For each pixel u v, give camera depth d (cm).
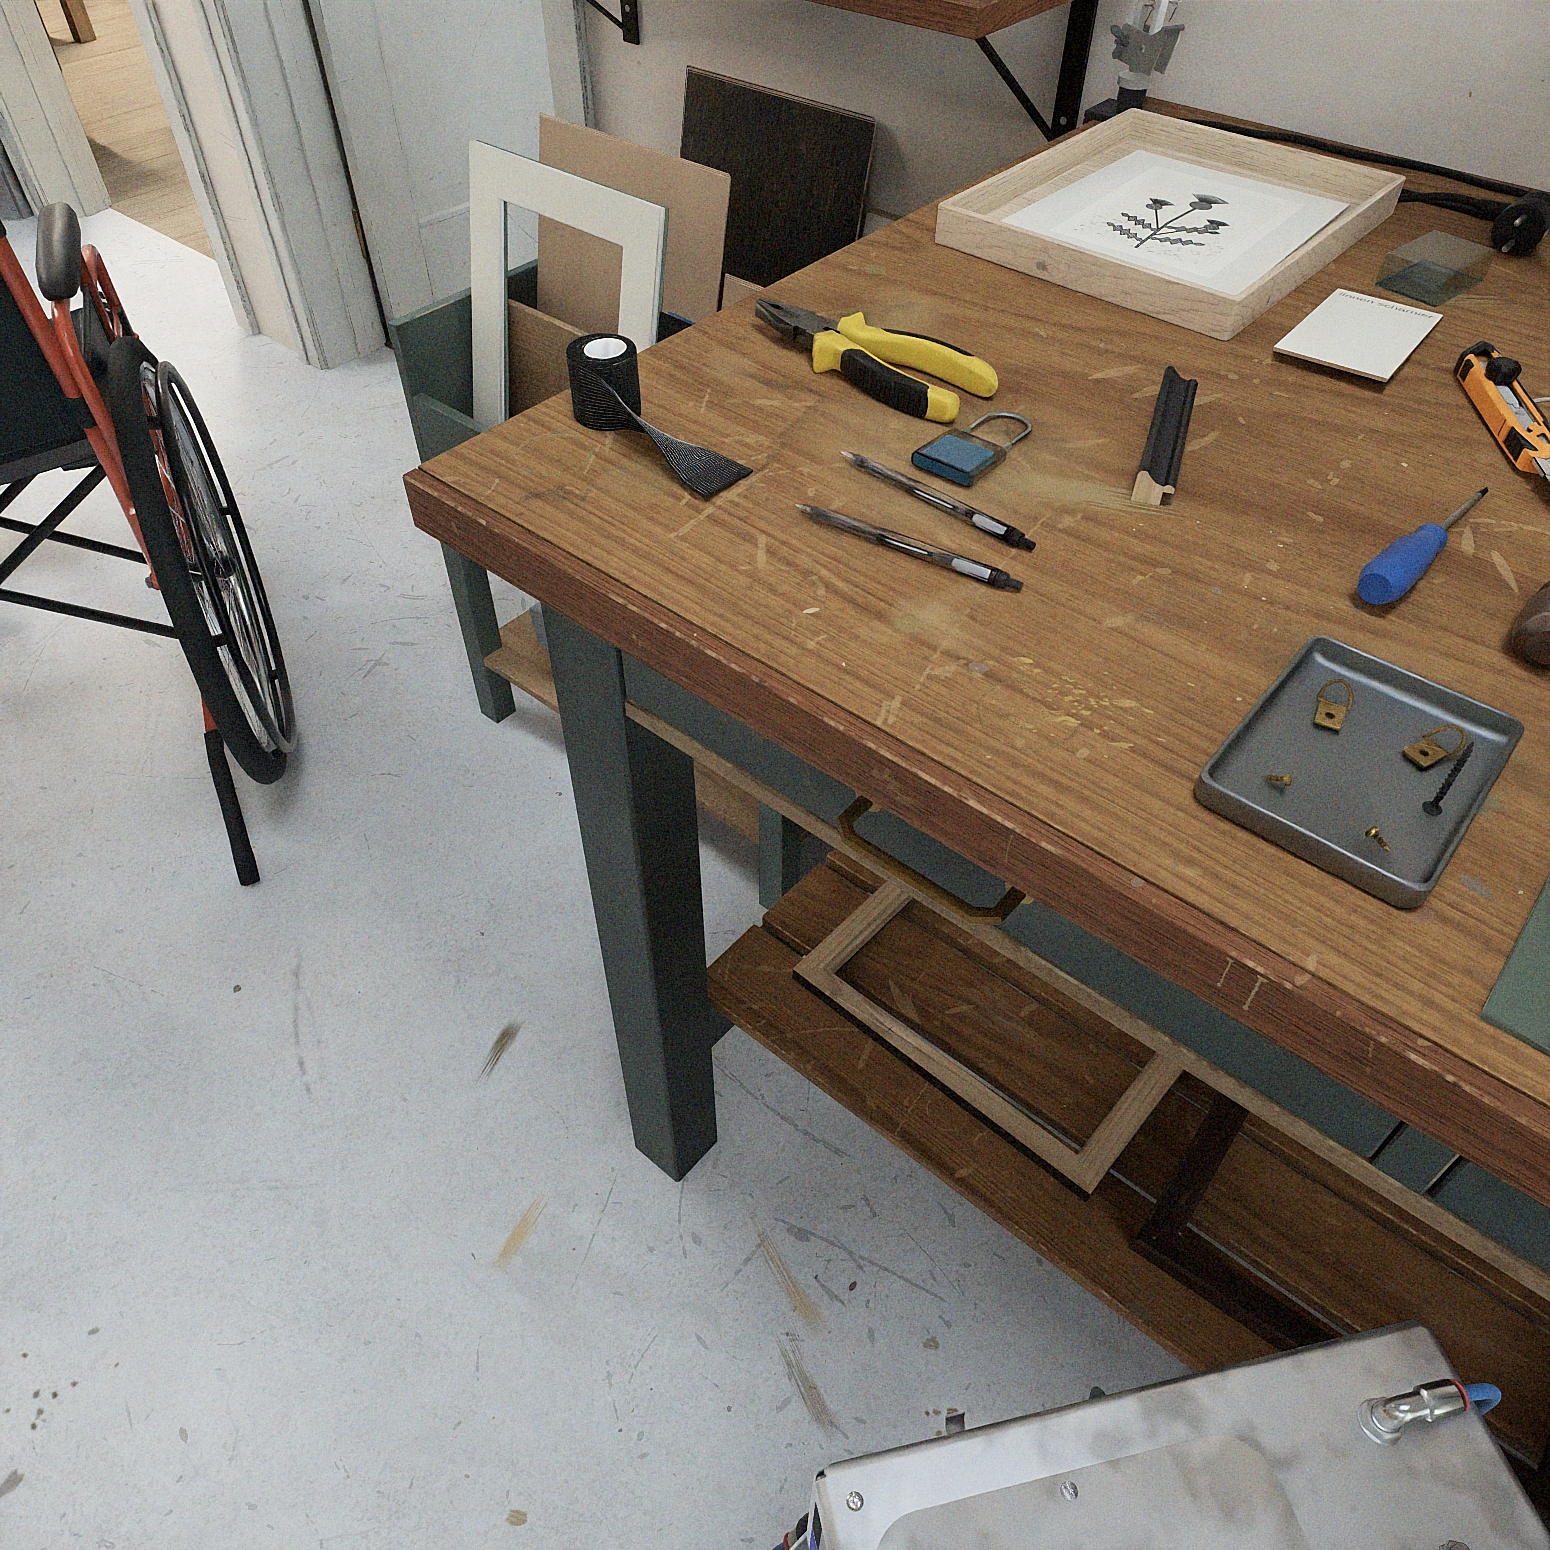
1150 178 99.7
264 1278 125.5
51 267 131.1
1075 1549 38.3
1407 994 44.9
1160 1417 41.0
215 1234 128.7
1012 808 51.5
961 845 53.9
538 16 252.9
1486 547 64.9
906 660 58.2
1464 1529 38.7
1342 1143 56.6
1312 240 85.9
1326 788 51.9
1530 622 56.8
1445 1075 42.7
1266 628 60.0
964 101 130.5
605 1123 137.9
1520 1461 89.6
